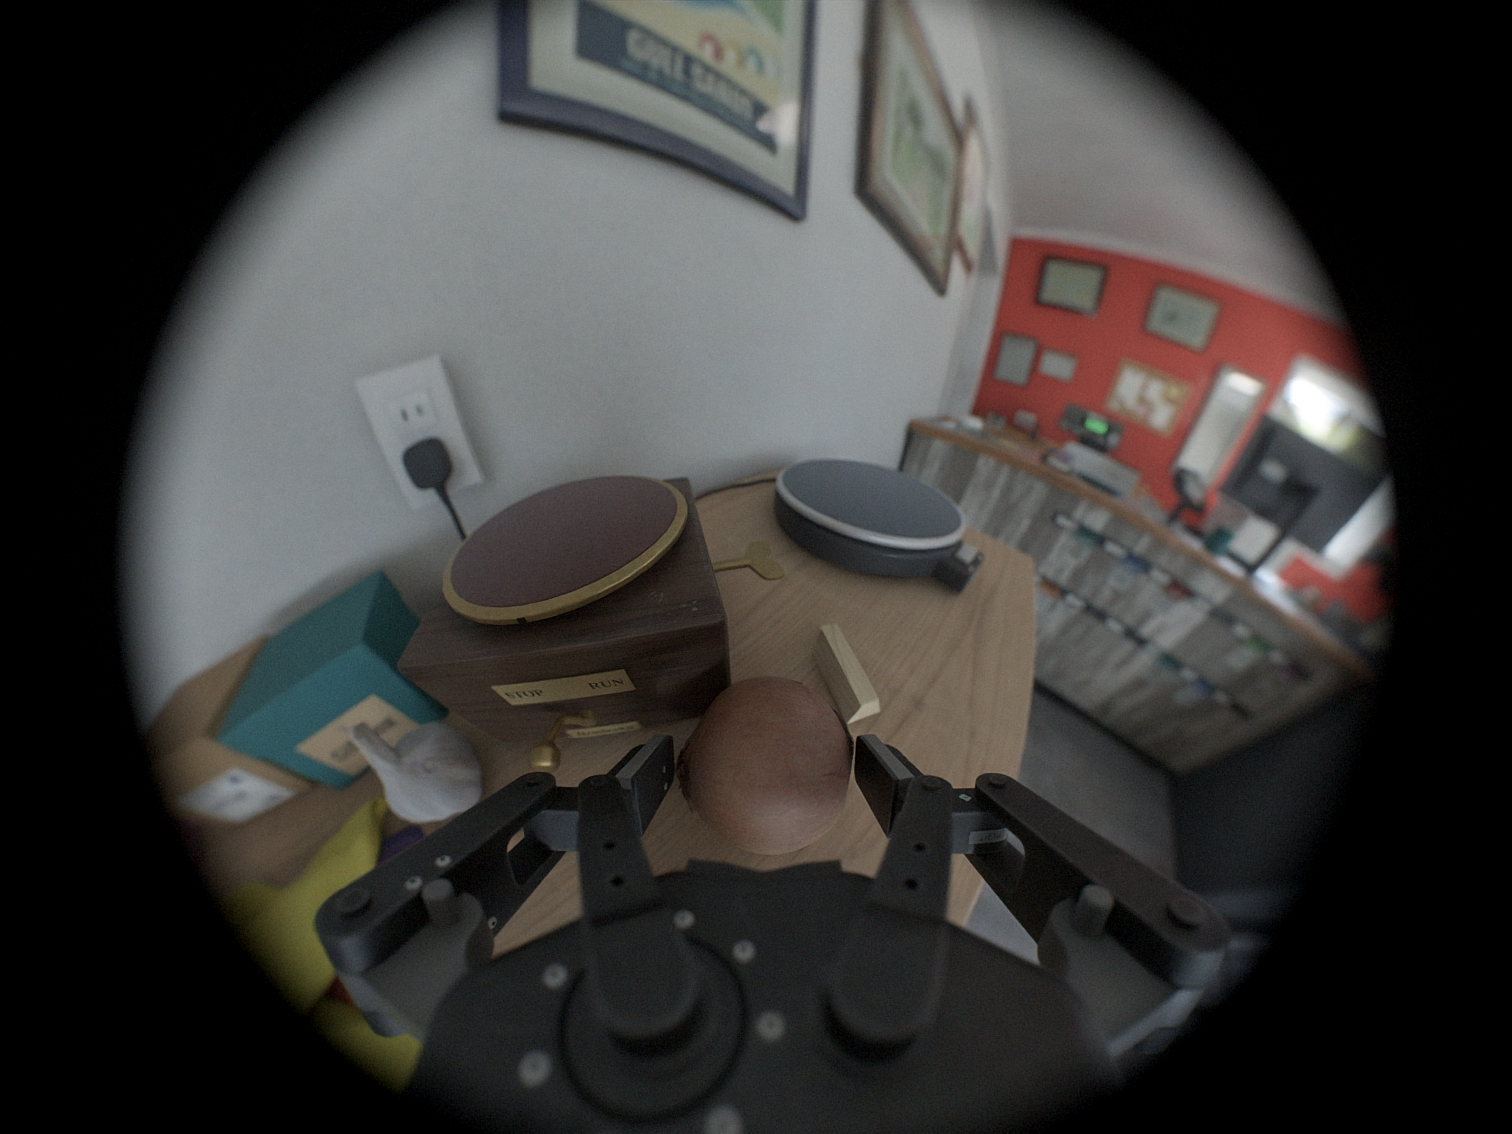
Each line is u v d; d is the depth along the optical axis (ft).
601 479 0.561
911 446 3.248
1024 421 5.909
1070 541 2.201
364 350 0.265
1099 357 3.611
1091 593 2.148
